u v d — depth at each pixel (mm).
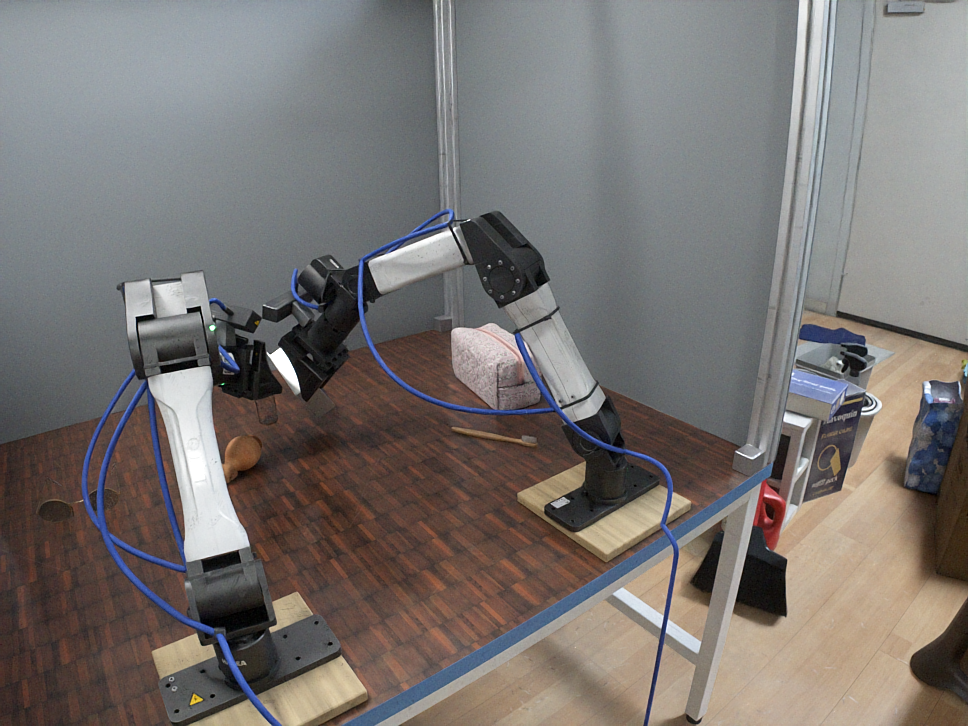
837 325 3849
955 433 1976
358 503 980
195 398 620
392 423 1233
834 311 3997
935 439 2032
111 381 1266
